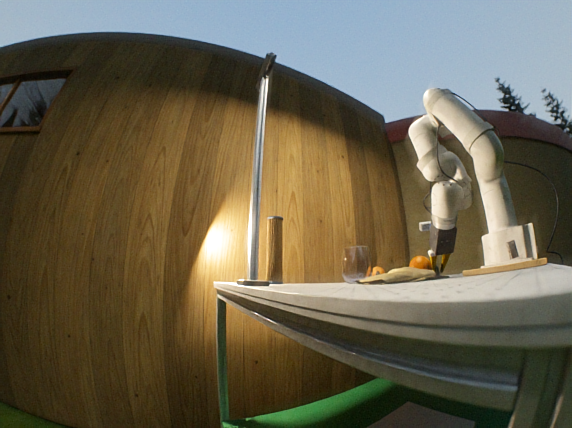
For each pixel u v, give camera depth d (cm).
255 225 49.2
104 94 79.0
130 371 64.6
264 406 85.2
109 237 73.3
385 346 11.2
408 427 40.0
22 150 53.0
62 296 57.9
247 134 112.9
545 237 90.6
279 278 75.3
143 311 74.0
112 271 71.4
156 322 75.4
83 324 60.1
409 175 165.8
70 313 58.2
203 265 89.6
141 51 92.0
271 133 120.2
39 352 44.8
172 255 84.6
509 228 28.5
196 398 73.6
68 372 50.1
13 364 33.8
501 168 30.8
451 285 15.9
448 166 44.7
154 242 82.1
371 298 12.3
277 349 95.4
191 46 108.9
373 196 148.5
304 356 100.4
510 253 27.8
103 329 64.0
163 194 87.6
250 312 36.4
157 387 67.8
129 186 80.9
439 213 46.5
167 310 78.7
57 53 61.7
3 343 33.6
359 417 62.7
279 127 123.9
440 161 45.4
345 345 15.5
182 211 90.1
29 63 49.6
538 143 101.2
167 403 67.4
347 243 127.5
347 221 131.1
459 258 130.6
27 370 37.9
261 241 103.8
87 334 59.9
